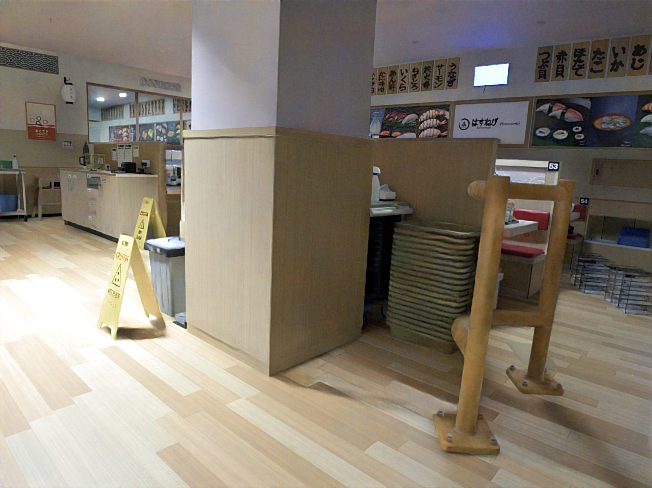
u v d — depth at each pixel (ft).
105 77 25.112
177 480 4.648
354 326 8.732
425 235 8.218
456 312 7.994
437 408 6.370
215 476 4.746
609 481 4.894
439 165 9.234
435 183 9.341
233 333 7.622
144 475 4.689
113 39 20.152
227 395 6.455
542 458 5.291
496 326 9.968
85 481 4.534
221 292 7.744
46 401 5.988
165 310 9.678
